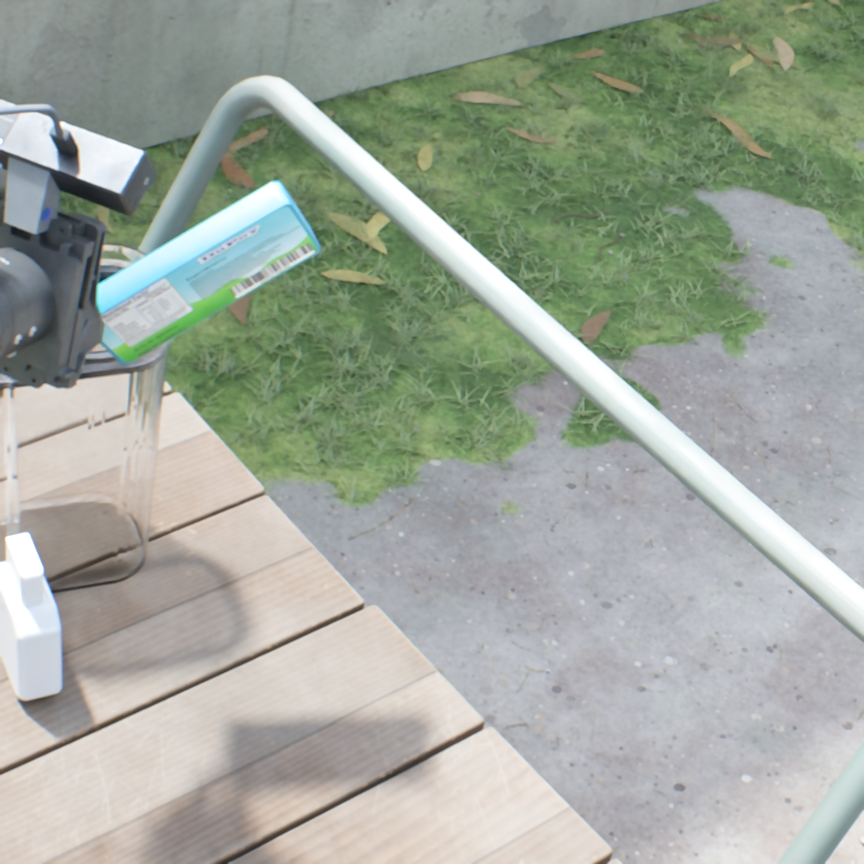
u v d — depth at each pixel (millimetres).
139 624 1356
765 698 2490
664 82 3710
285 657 1373
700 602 2601
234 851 1226
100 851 1190
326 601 1429
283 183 3110
